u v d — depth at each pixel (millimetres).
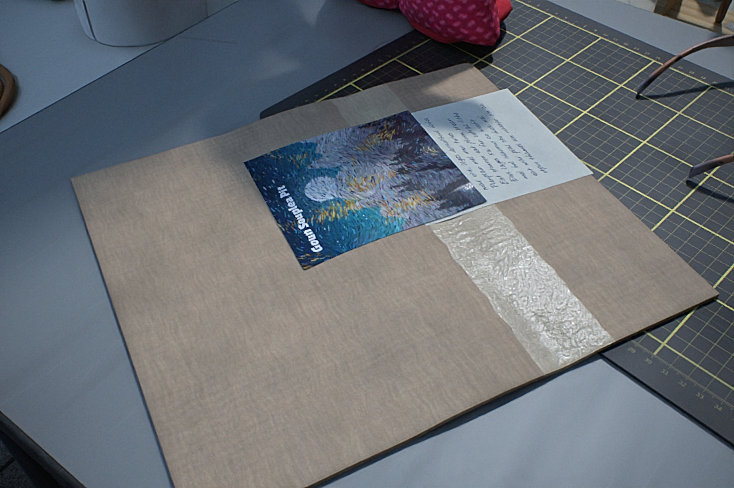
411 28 634
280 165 495
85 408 373
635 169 503
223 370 385
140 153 514
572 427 368
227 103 556
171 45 611
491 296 418
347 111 538
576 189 482
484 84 565
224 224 460
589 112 547
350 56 602
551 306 414
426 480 348
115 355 396
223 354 392
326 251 442
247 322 407
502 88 568
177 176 492
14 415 370
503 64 591
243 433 360
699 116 545
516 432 366
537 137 520
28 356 395
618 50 607
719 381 385
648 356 395
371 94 552
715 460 357
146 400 373
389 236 448
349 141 511
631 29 635
